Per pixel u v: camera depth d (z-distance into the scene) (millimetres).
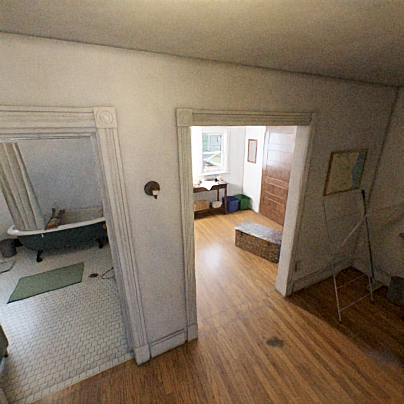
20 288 2665
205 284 2730
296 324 2177
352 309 2350
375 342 1994
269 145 4295
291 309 2354
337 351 1916
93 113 1139
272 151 4247
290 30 919
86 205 3915
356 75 1768
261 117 1626
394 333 2079
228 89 1454
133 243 1485
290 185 2182
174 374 1745
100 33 938
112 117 1175
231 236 3905
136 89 1209
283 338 2035
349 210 2621
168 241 1606
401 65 1475
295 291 2598
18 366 1808
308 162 2011
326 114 1944
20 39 949
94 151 1319
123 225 1401
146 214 1463
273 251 3109
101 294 2576
